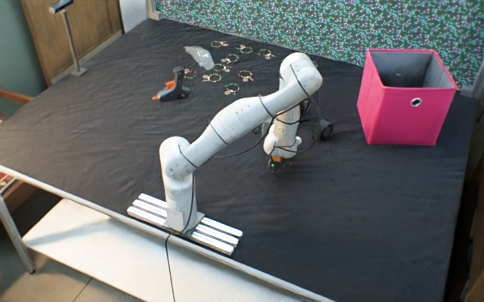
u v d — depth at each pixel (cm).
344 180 175.6
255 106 126.8
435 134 187.5
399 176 177.7
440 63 186.6
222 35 256.2
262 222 160.0
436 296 140.2
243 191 170.5
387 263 148.6
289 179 175.4
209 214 162.2
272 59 238.6
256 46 248.0
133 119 200.4
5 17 303.2
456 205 167.3
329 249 152.2
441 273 146.2
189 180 142.3
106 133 193.2
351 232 157.5
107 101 209.6
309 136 194.1
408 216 163.1
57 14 321.0
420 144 191.2
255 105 126.8
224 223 159.3
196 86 219.5
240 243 153.3
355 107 209.6
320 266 147.3
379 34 222.5
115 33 383.2
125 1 478.1
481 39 204.4
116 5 374.0
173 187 140.7
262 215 162.3
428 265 148.3
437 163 183.4
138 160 181.6
